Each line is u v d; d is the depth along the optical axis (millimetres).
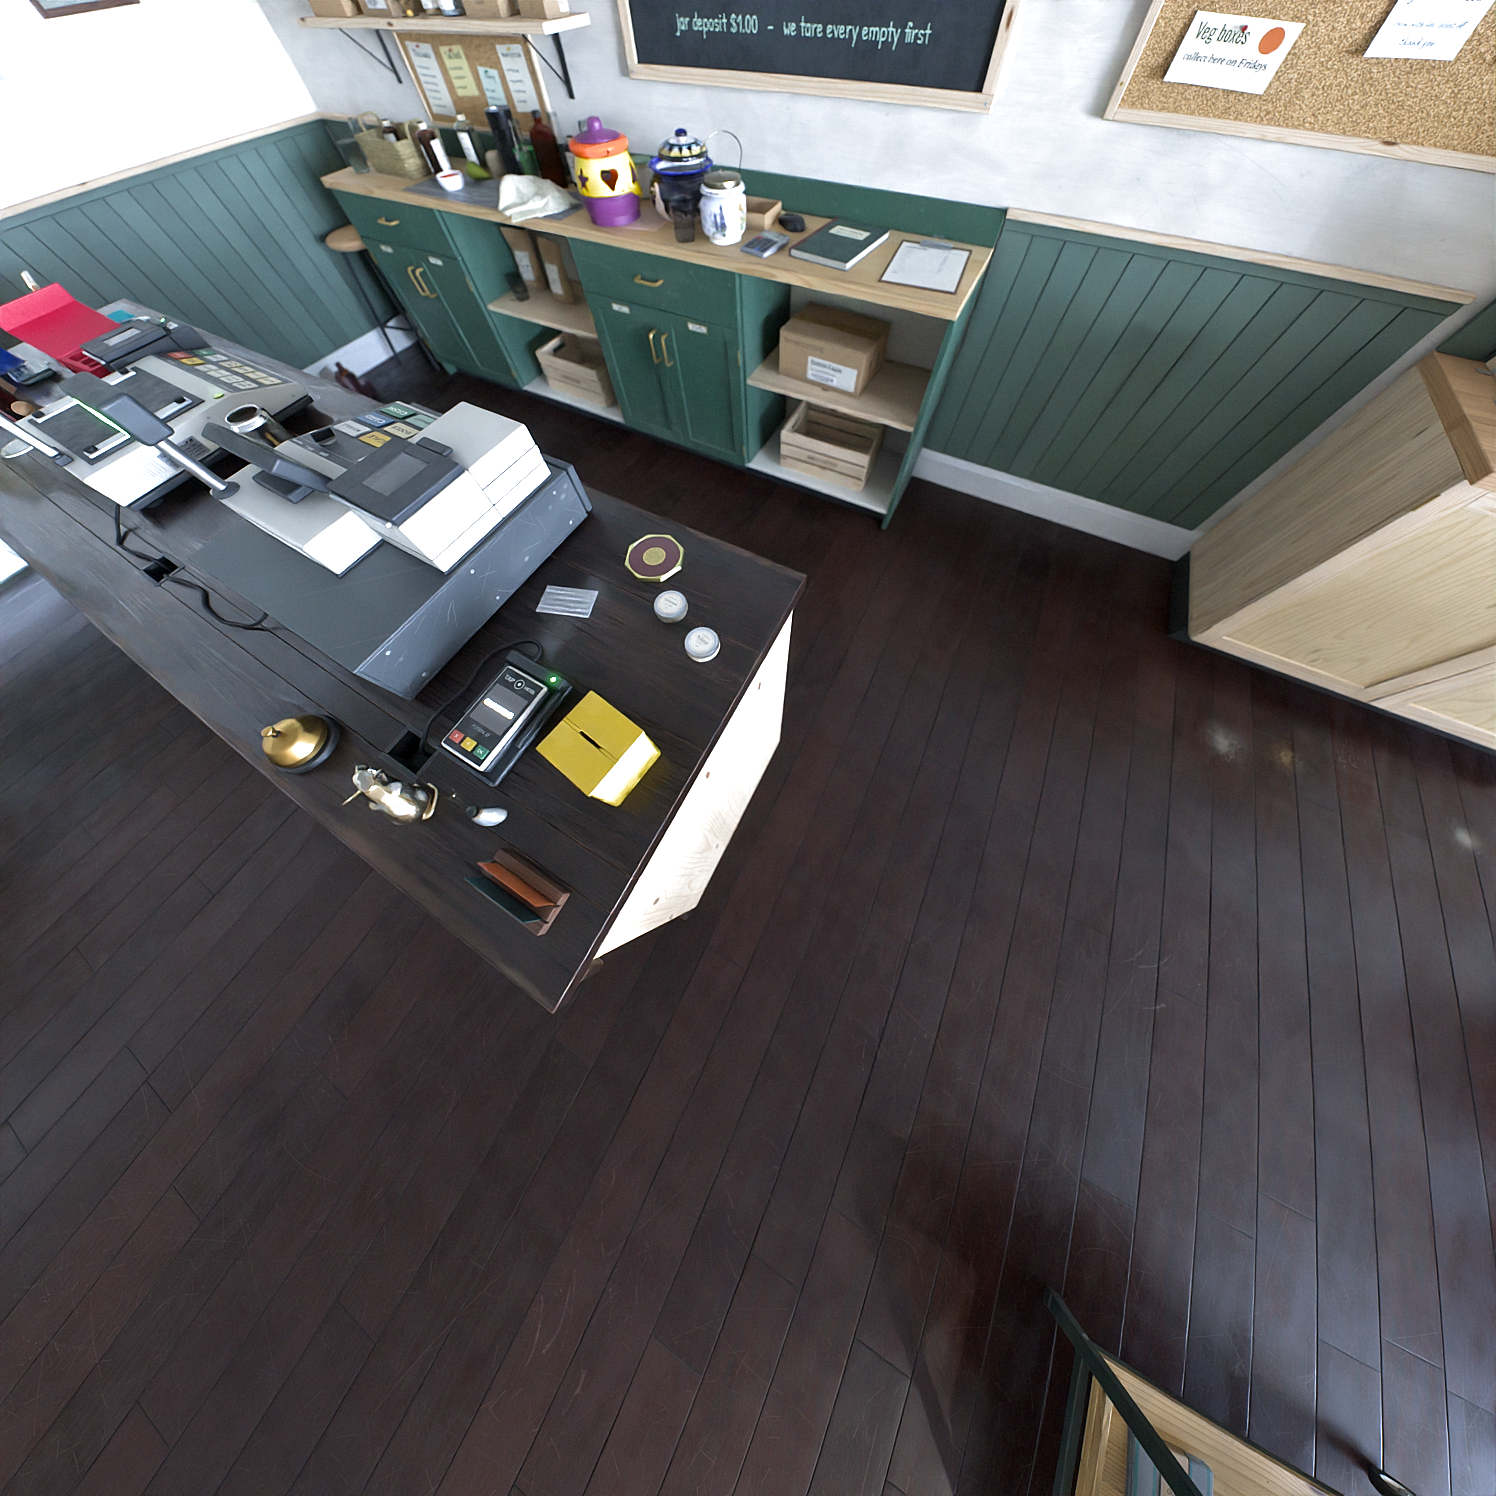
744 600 712
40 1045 1093
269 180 2089
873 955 1195
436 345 2498
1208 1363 814
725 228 1364
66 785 1449
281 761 556
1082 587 1810
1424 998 1103
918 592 1812
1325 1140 976
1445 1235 884
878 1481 755
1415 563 1077
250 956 1204
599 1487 755
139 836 1366
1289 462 1441
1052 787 1412
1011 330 1525
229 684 648
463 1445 780
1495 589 1036
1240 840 1317
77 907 1262
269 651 676
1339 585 1201
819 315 1633
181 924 1242
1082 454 1728
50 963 1188
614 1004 1149
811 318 1621
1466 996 1100
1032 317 1468
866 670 1637
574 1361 839
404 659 589
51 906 1262
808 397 1654
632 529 795
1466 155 879
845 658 1664
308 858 1335
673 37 1338
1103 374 1496
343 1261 909
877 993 1152
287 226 2204
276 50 1952
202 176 1910
